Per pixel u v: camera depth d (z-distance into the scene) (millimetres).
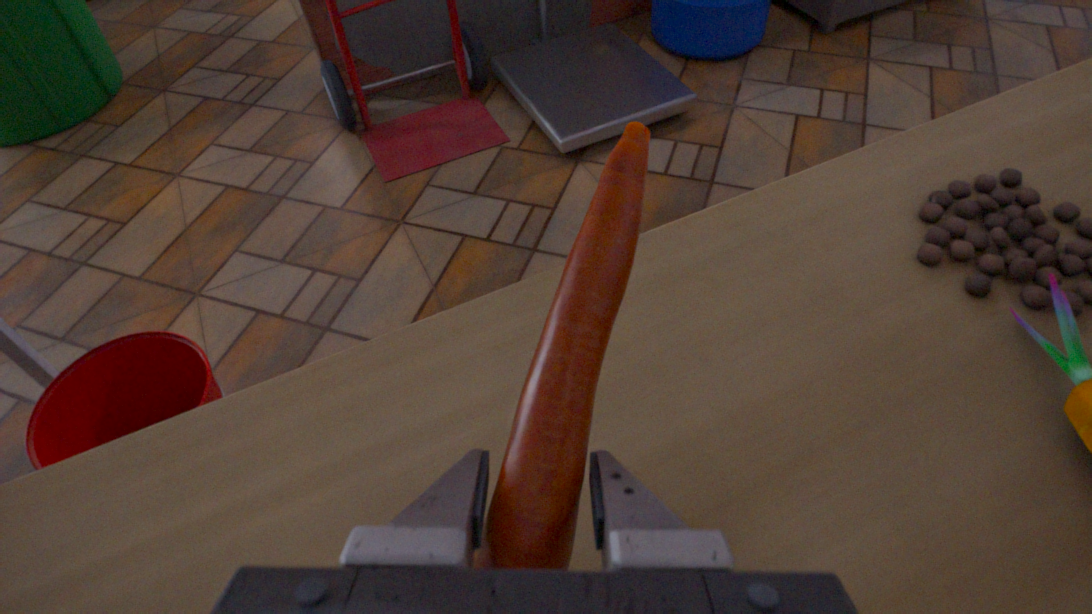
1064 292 314
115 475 287
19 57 1832
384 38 1952
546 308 335
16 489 285
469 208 1686
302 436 295
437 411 299
